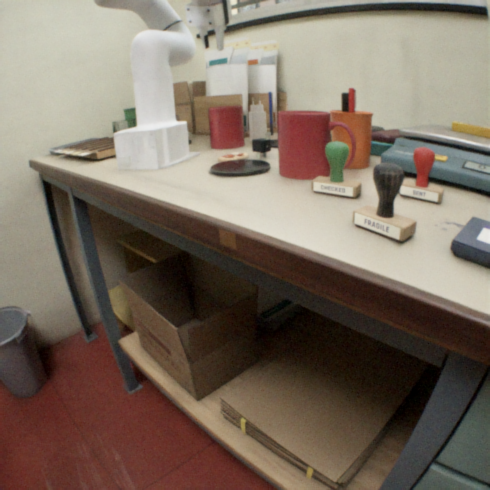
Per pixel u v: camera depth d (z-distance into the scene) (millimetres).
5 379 1008
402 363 791
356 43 811
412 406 732
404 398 687
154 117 627
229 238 346
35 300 1282
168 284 1037
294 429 657
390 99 814
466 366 225
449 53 635
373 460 614
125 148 631
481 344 184
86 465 842
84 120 1232
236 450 685
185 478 829
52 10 950
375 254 275
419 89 741
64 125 1178
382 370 781
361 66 834
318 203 396
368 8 718
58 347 1367
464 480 252
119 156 644
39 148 1133
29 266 1231
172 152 635
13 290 1197
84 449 899
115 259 1527
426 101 741
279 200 412
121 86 1293
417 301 216
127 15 1180
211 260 446
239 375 907
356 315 303
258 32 1030
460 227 316
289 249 295
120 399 1115
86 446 911
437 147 498
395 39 724
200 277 1038
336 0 820
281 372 817
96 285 954
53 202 1186
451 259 257
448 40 620
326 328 958
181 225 406
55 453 865
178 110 1098
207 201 424
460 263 249
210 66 938
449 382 241
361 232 316
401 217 301
